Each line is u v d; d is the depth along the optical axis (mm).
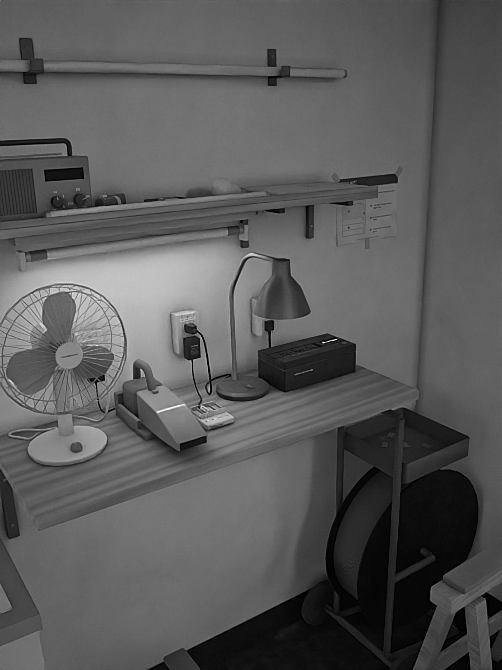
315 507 2435
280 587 2438
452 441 2176
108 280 1749
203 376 2001
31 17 1480
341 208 2143
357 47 2019
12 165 1381
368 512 2139
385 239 2293
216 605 2274
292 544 2415
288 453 2286
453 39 2140
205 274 1915
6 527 1747
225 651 2353
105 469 1506
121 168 1691
